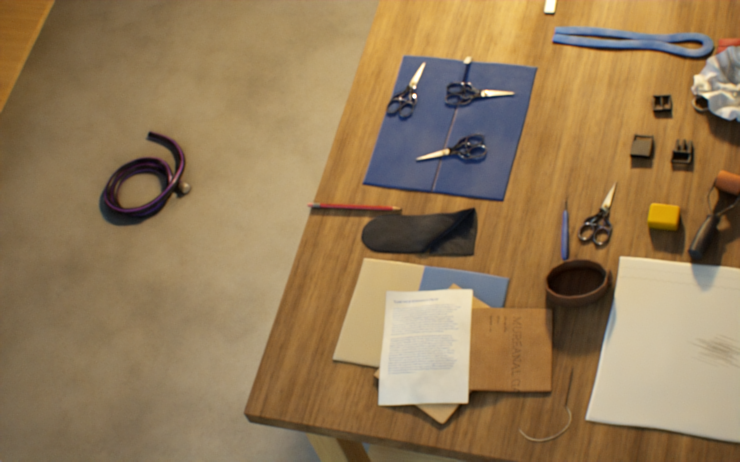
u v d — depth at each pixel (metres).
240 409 3.164
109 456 3.168
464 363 2.205
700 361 2.136
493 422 2.152
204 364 3.249
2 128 3.792
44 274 3.490
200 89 3.721
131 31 3.892
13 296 3.472
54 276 3.480
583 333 2.204
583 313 2.223
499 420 2.152
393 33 2.630
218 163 3.569
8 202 3.643
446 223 2.355
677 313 2.188
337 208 2.435
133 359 3.297
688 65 2.448
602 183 2.350
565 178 2.371
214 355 3.257
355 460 2.517
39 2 3.715
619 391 2.136
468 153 2.434
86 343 3.350
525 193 2.371
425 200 2.406
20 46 3.639
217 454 3.114
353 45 3.694
